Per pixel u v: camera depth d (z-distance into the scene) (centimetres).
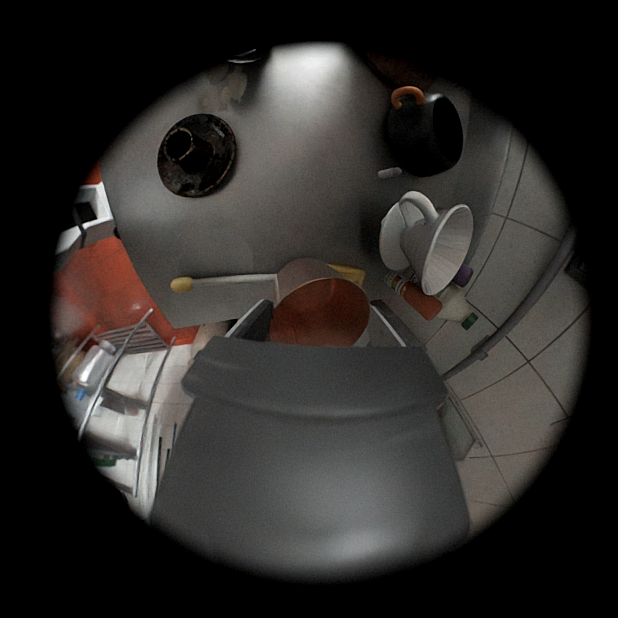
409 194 6.8
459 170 8.2
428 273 13.8
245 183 7.9
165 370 70.6
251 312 7.8
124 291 40.0
